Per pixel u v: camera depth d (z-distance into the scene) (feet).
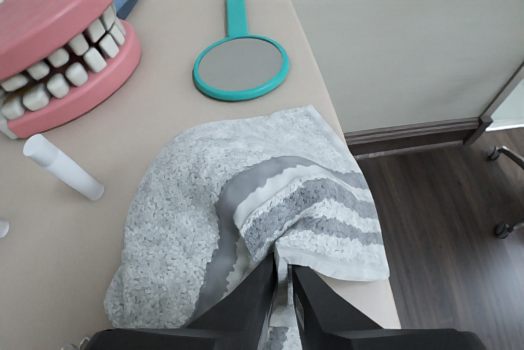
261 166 0.413
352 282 0.513
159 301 0.417
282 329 0.439
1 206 0.641
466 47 2.311
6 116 0.655
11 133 0.721
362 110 3.078
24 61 0.532
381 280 0.473
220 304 0.258
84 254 0.567
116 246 0.573
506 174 3.666
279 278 0.348
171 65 0.835
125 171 0.661
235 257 0.446
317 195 0.397
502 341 2.656
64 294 0.526
